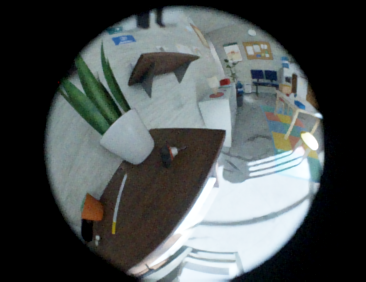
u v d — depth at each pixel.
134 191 0.137
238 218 0.359
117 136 0.124
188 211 0.082
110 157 0.254
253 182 0.493
